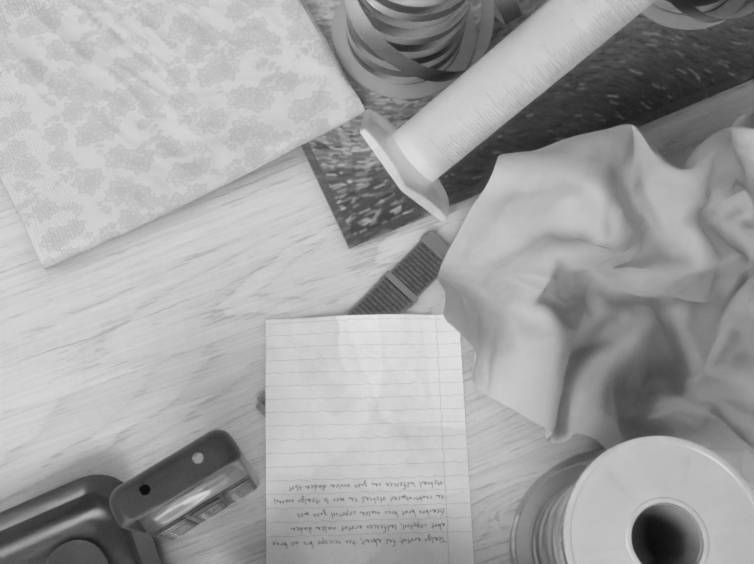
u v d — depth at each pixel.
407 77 0.563
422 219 0.557
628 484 0.413
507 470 0.521
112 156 0.558
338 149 0.562
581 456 0.472
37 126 0.562
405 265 0.547
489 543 0.511
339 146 0.563
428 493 0.517
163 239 0.550
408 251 0.552
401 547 0.509
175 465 0.389
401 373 0.532
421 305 0.544
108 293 0.541
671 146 0.573
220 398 0.527
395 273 0.546
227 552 0.507
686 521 0.418
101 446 0.519
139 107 0.566
